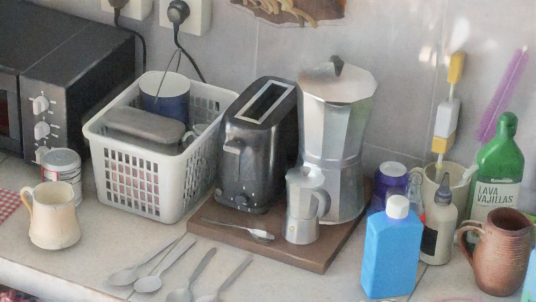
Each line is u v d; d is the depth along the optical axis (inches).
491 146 78.05
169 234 81.59
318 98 77.27
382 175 80.64
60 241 78.60
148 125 80.52
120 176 82.81
